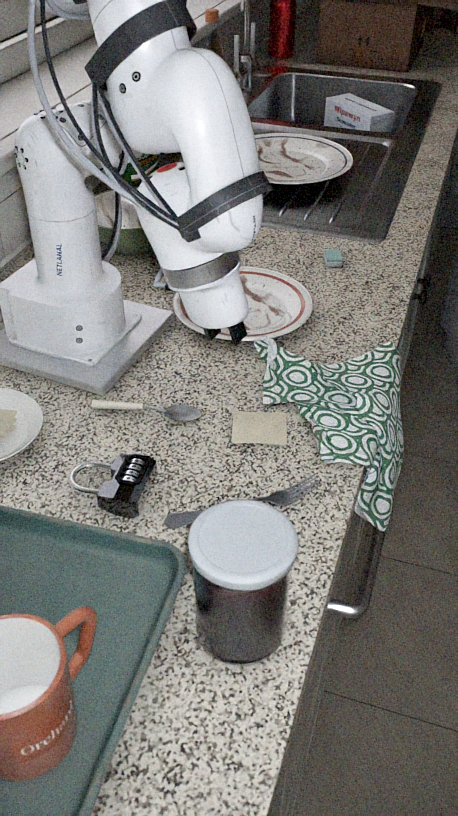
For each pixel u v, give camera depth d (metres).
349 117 1.814
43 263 0.898
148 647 0.611
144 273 1.144
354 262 1.176
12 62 1.328
